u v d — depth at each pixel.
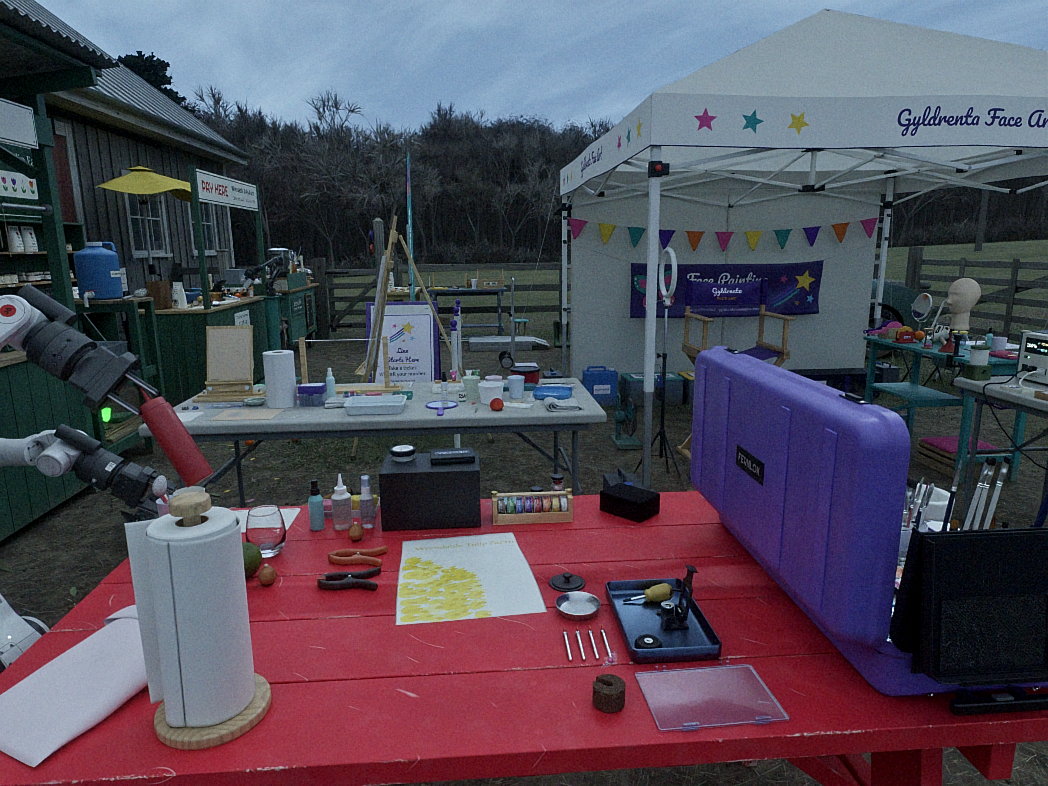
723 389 1.373
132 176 8.093
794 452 1.082
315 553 1.499
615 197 6.048
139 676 1.018
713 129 3.044
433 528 1.625
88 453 1.619
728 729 0.942
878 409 0.933
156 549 0.876
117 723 0.966
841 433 0.942
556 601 1.253
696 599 1.289
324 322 10.616
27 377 3.406
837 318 6.468
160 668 0.980
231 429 2.629
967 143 3.142
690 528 1.610
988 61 3.697
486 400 2.885
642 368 6.428
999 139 3.150
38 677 1.023
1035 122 3.147
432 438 5.073
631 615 1.228
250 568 1.359
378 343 4.905
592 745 0.914
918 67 3.584
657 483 4.065
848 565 0.938
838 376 6.175
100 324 7.236
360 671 1.079
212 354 3.048
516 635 1.174
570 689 1.030
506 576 1.384
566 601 1.278
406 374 5.491
